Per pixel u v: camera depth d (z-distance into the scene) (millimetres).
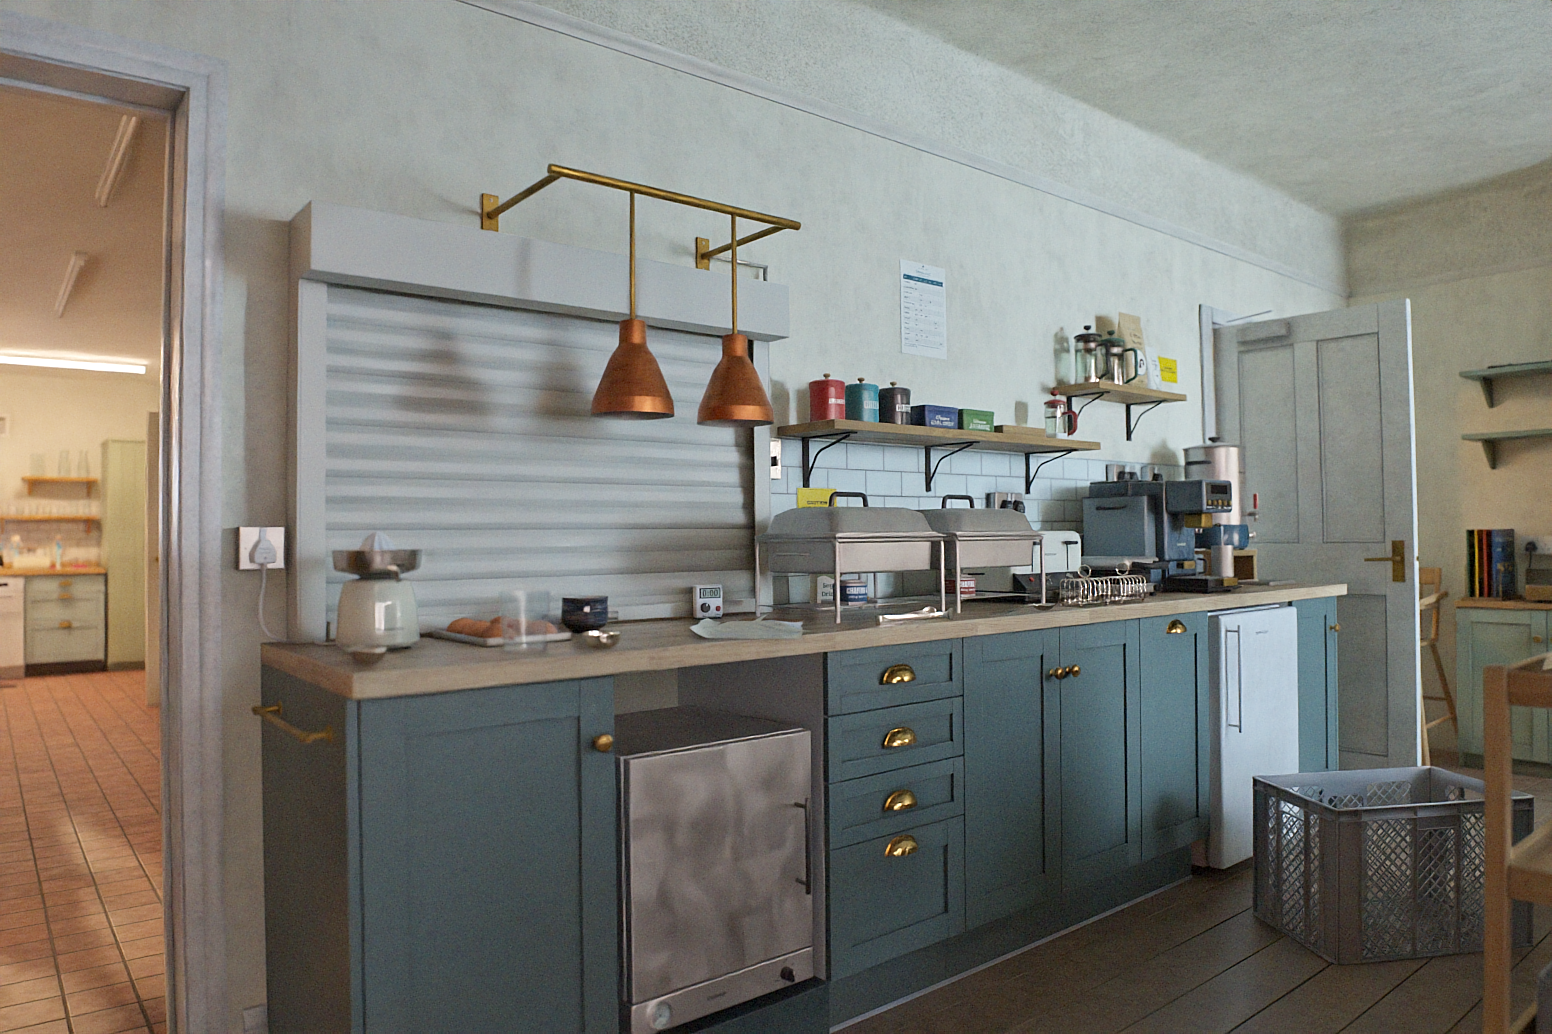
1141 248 4096
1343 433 4028
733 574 2682
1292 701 3511
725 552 2681
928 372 3279
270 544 1988
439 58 2290
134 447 8793
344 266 1985
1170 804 3065
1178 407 4238
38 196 4235
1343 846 2561
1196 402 4332
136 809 4169
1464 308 4945
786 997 2116
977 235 3452
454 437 2245
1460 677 4619
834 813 2202
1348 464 4013
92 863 3448
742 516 2724
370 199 2187
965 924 2460
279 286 2067
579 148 2510
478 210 2342
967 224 3421
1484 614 4546
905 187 3237
